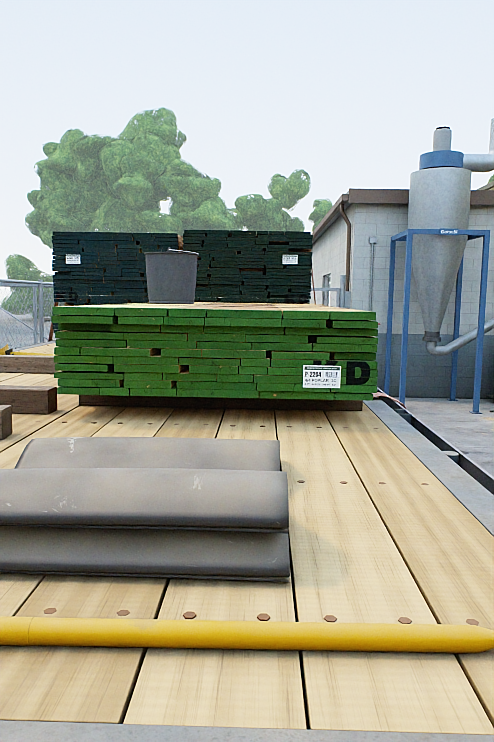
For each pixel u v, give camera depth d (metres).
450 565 0.979
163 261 3.135
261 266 5.084
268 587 0.898
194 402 2.331
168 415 2.179
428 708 0.636
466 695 0.658
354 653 0.733
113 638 0.724
